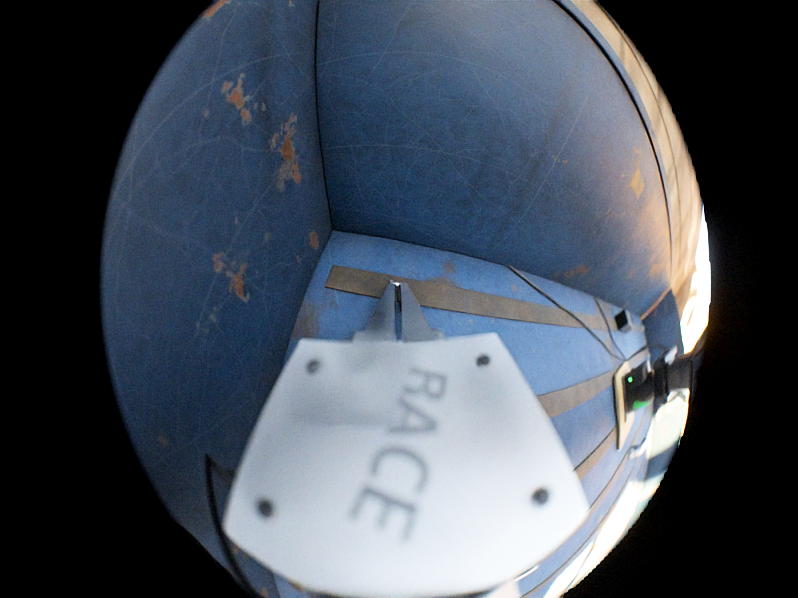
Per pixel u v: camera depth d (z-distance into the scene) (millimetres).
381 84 95
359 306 172
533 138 103
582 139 78
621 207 95
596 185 101
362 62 80
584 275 210
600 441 88
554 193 134
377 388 56
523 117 93
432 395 53
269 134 69
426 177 157
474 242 210
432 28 56
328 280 179
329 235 212
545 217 159
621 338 199
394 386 57
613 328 207
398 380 59
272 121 67
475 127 113
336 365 63
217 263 55
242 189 63
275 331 117
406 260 211
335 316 163
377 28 57
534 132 99
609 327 200
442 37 61
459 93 94
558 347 174
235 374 68
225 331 62
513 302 198
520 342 173
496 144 119
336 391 53
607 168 78
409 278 195
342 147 138
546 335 182
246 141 53
